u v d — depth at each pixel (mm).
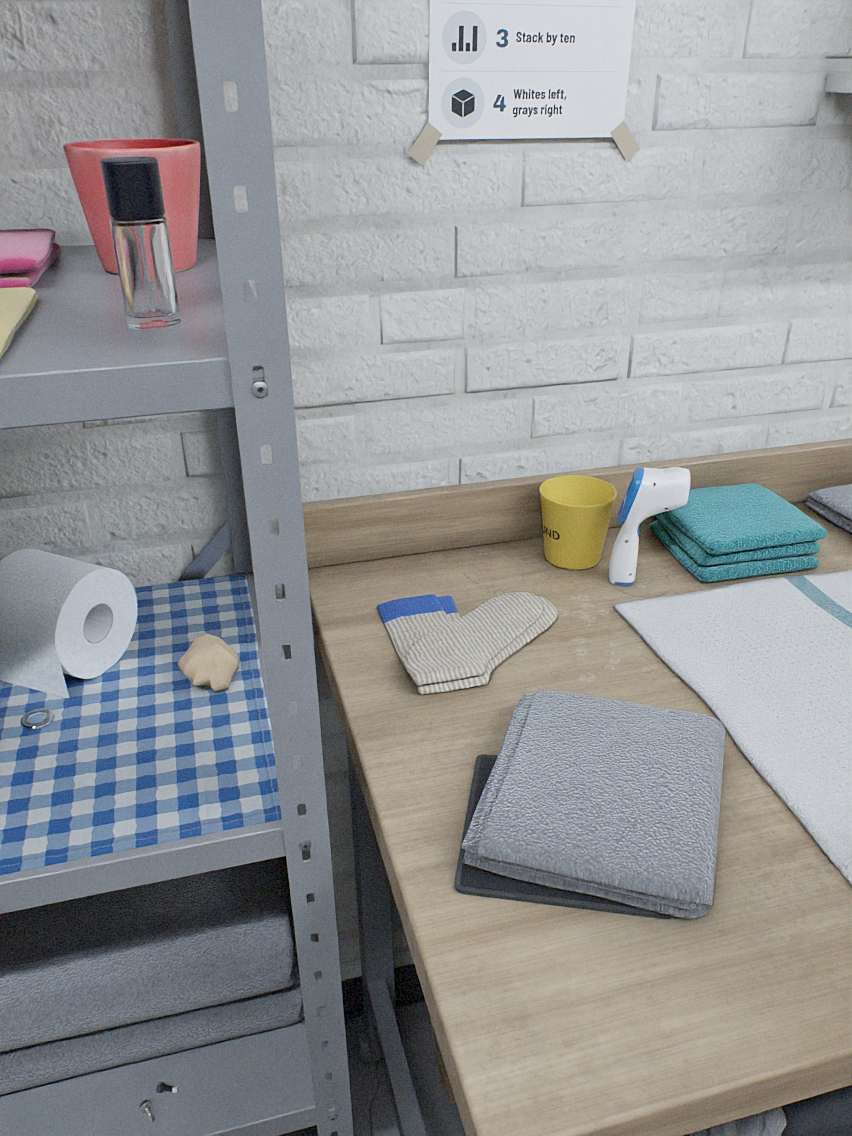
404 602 1016
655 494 987
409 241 982
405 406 1073
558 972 612
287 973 937
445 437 1102
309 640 649
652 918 649
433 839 717
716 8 950
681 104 985
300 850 742
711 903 632
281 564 614
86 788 770
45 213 879
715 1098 543
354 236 965
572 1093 540
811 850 704
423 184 959
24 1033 882
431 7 878
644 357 1118
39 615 852
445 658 908
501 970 613
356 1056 1509
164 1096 926
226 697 878
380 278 994
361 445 1081
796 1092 566
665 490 983
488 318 1045
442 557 1123
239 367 545
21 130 845
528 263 1026
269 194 504
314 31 866
